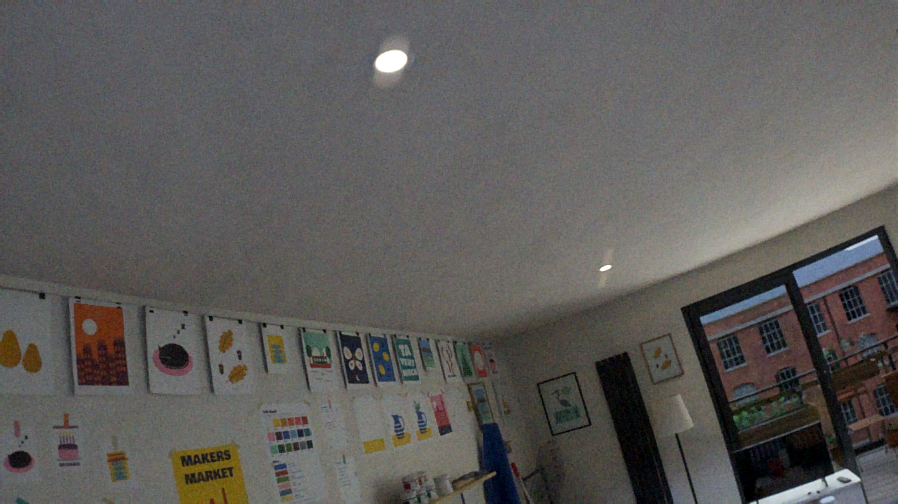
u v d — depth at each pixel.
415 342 3.289
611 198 1.943
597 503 4.059
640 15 0.965
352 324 2.723
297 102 0.971
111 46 0.690
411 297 2.520
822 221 3.638
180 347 1.697
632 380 4.063
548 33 0.965
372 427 2.544
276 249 1.585
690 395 3.902
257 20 0.750
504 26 0.918
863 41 1.209
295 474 1.961
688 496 3.743
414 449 2.799
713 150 1.741
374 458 2.456
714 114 1.469
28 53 0.631
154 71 0.774
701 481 3.723
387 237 1.734
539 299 3.401
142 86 0.794
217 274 1.638
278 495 1.836
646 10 0.952
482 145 1.322
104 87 0.762
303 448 2.063
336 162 1.215
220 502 1.594
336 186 1.323
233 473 1.698
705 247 3.332
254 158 1.103
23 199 0.945
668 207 2.246
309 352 2.322
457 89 1.071
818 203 3.093
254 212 1.328
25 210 0.982
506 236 2.040
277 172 1.183
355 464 2.313
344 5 0.776
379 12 0.811
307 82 0.925
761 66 1.249
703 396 3.854
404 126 1.151
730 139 1.683
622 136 1.468
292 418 2.079
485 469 3.420
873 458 4.207
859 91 1.534
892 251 3.356
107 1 0.612
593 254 2.671
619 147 1.534
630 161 1.655
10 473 1.027
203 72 0.817
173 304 1.755
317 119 1.040
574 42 1.009
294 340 2.284
